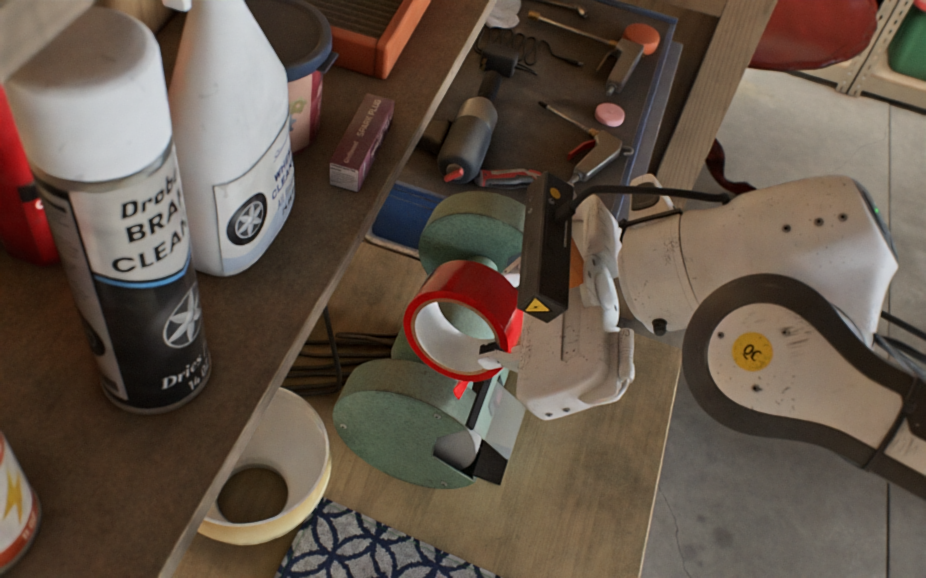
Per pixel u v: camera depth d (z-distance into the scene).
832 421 0.513
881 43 3.128
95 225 0.408
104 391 0.536
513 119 1.505
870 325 0.605
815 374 0.514
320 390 1.157
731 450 2.255
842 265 0.601
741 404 0.533
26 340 0.556
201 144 0.517
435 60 0.791
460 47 0.808
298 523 0.963
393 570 1.020
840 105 3.263
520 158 1.445
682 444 2.248
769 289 0.538
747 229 0.622
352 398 0.950
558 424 1.178
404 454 1.001
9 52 0.228
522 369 0.696
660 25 1.742
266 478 1.078
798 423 0.521
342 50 0.750
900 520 2.187
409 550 1.038
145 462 0.514
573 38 1.678
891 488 2.242
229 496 1.058
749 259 0.620
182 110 0.512
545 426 1.173
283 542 1.030
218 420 0.537
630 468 1.149
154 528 0.490
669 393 1.232
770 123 3.142
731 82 1.860
